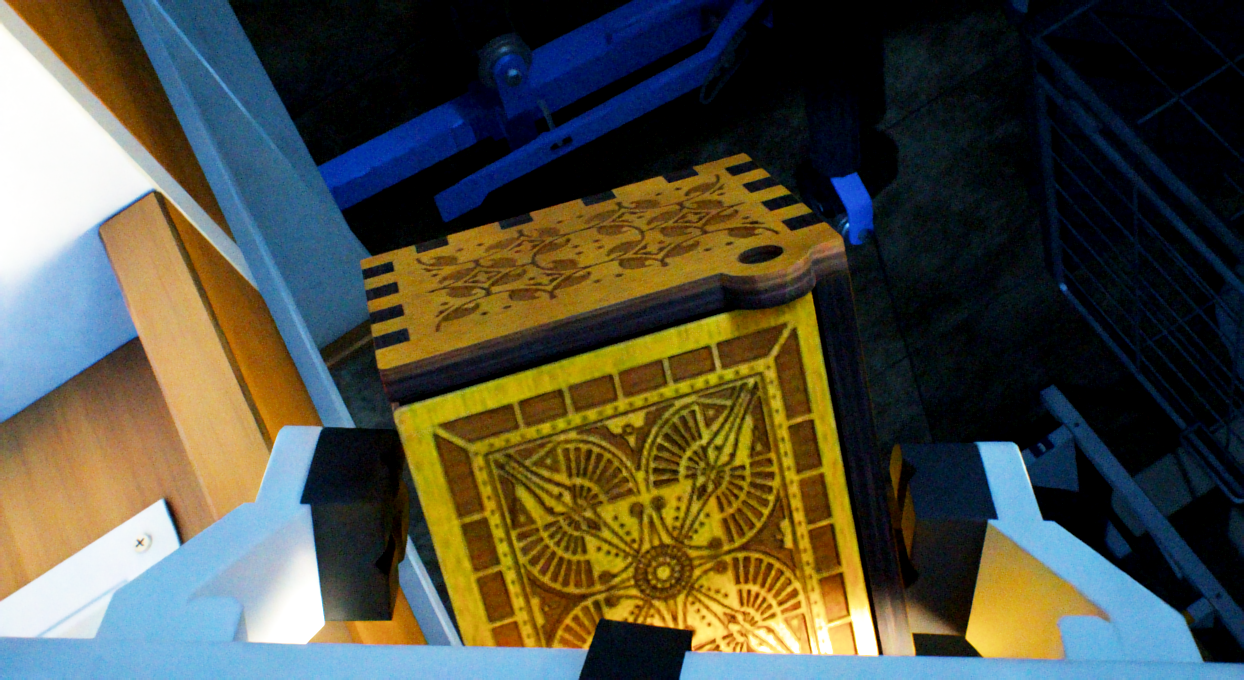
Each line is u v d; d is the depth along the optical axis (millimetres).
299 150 1003
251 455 456
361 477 181
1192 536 3336
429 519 165
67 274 527
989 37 2166
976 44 2164
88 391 558
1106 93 2111
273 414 480
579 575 172
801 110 2086
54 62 483
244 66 992
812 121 1957
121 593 162
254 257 622
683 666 145
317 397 582
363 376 2060
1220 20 2112
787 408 170
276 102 1044
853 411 171
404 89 1725
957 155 2345
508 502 167
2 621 519
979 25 2135
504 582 170
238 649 145
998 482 183
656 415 167
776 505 173
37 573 527
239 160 850
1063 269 2324
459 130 1686
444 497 165
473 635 171
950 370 2853
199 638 156
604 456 167
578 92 1721
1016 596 176
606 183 2006
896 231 2420
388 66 1690
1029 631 175
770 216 174
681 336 164
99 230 516
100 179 505
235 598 161
